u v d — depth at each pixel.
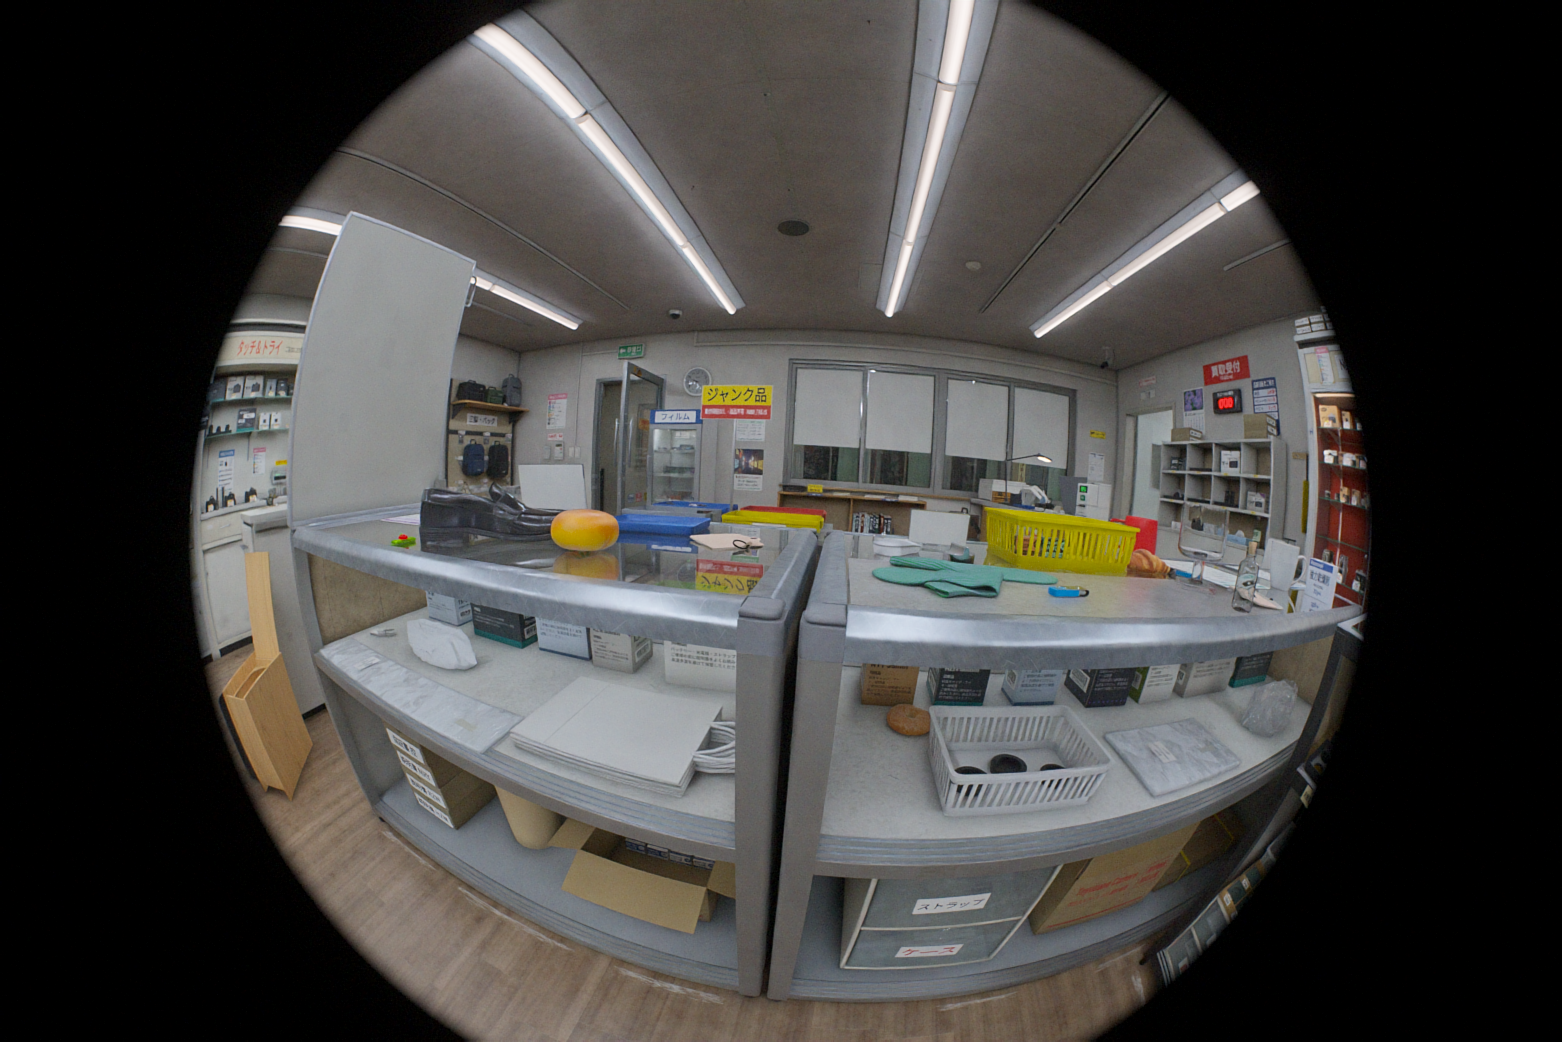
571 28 0.432
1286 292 0.687
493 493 0.597
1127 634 0.333
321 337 0.515
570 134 1.073
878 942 0.619
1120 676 0.698
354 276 0.543
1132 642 0.328
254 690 0.461
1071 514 2.388
